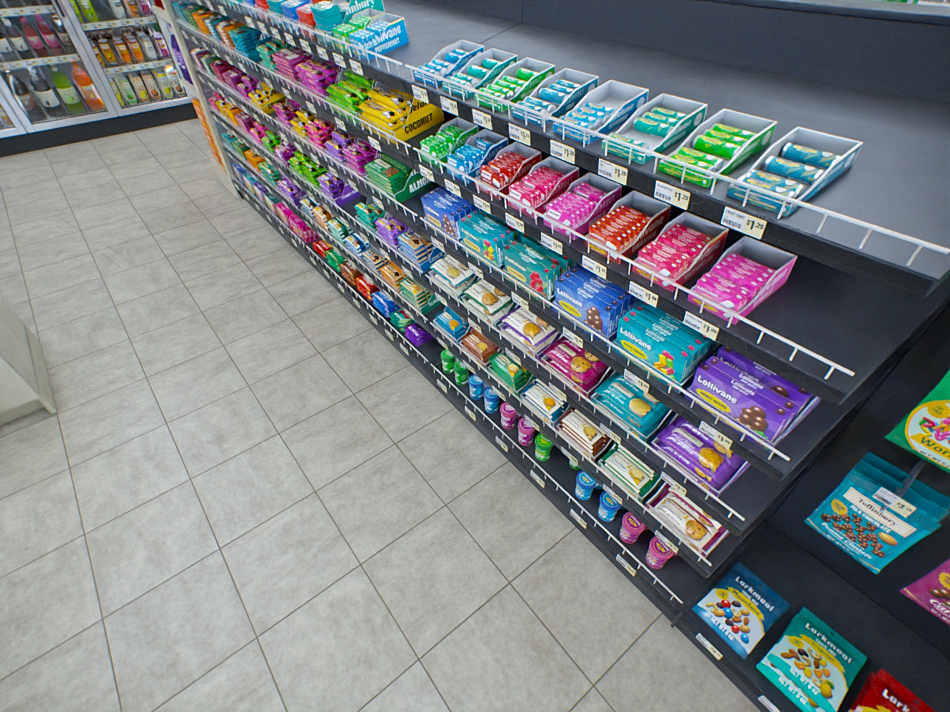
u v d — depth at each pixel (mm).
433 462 1747
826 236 640
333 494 1666
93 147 3988
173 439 1855
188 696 1267
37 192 3410
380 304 2125
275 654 1326
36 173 3636
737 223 716
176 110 4335
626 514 1346
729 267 826
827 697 1059
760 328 758
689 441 1021
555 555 1496
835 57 853
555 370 1265
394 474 1716
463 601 1407
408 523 1583
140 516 1631
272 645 1342
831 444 1158
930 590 902
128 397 2017
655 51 1074
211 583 1466
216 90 2611
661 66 1024
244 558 1517
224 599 1432
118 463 1785
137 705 1259
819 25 852
